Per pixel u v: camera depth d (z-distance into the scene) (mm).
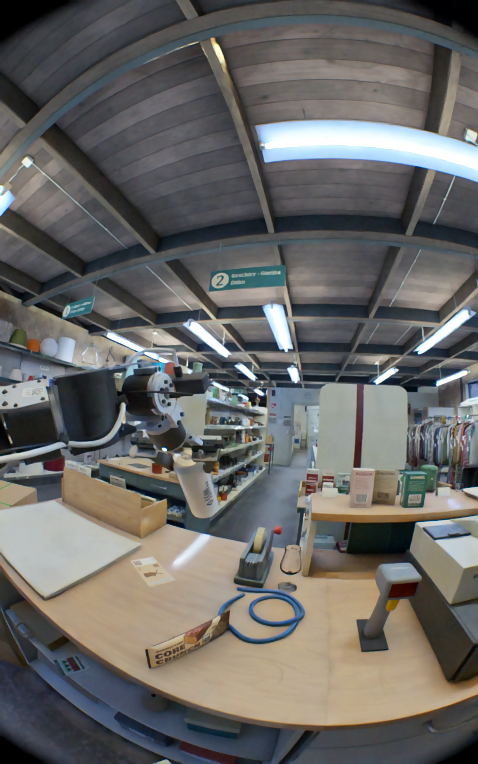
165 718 230
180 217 1848
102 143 963
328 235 1705
